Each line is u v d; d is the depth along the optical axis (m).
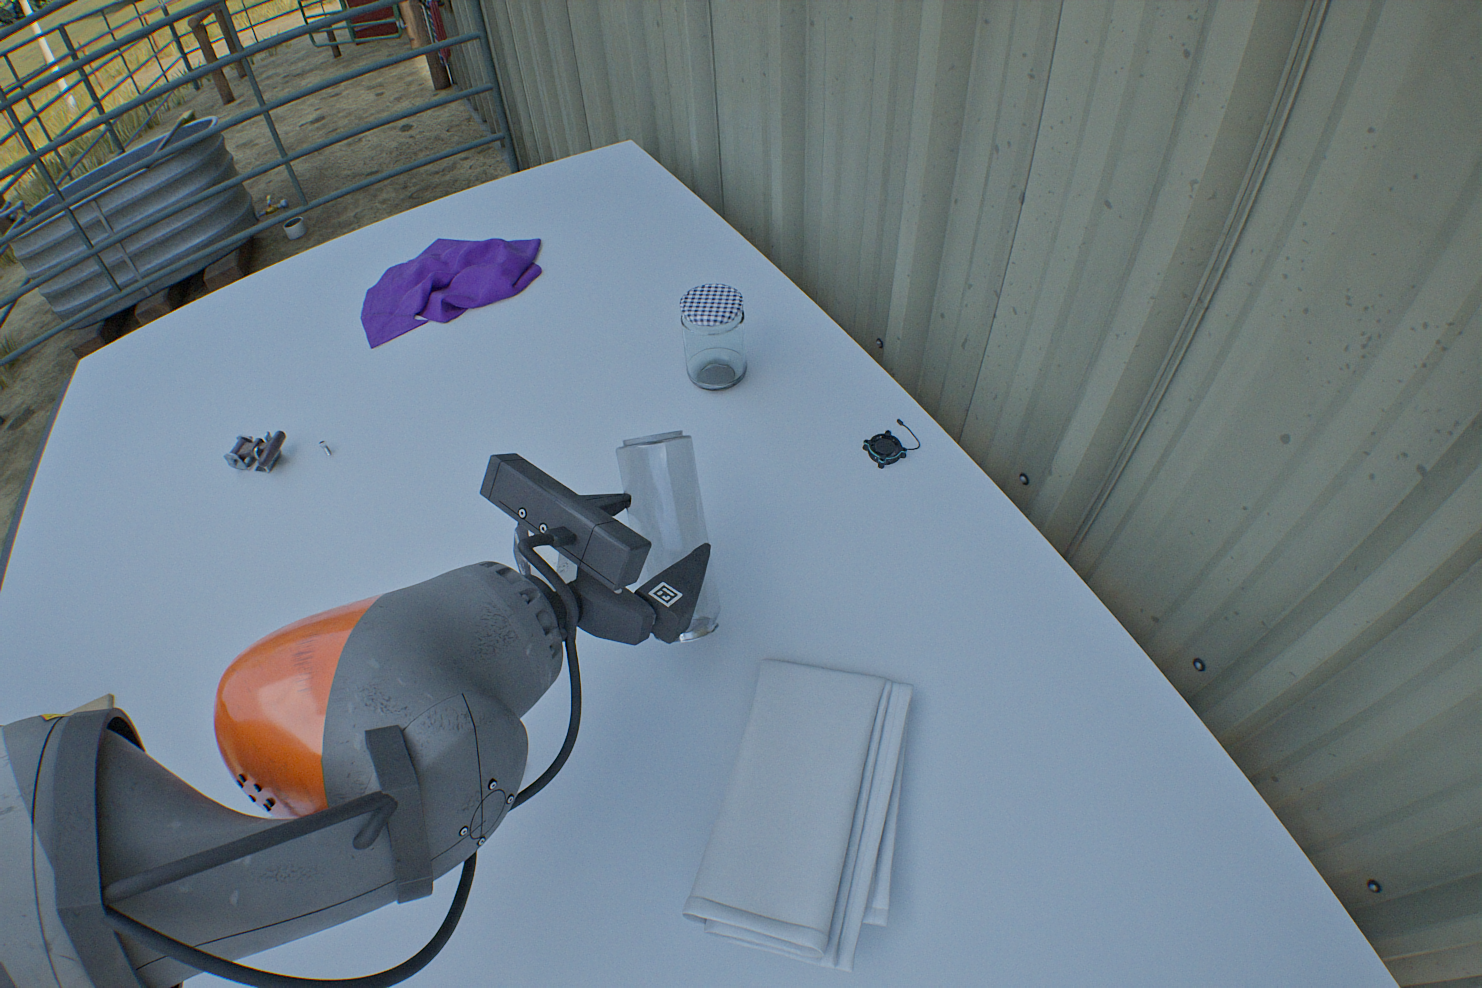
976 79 0.585
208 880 0.194
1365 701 0.418
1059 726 0.519
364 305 1.009
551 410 0.810
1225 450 0.499
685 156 1.315
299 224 3.024
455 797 0.278
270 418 0.850
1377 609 0.369
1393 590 0.353
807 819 0.442
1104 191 0.513
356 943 0.432
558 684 0.581
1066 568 0.619
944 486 0.696
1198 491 0.542
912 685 0.533
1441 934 0.331
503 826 0.499
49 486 0.805
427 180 3.302
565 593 0.382
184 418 0.873
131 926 0.158
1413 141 0.265
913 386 0.923
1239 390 0.462
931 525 0.665
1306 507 0.433
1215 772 0.471
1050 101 0.521
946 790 0.497
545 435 0.783
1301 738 0.493
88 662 0.601
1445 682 0.339
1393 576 0.351
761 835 0.436
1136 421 0.586
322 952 0.426
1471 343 0.275
